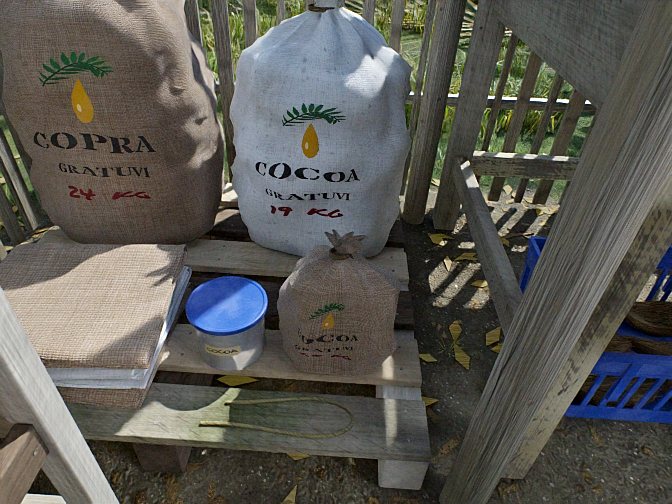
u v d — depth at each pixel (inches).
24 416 17.53
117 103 33.50
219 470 31.96
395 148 36.03
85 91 33.02
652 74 12.56
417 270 50.06
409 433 29.85
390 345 31.21
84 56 32.04
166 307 32.04
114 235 40.44
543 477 32.59
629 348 39.54
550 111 52.92
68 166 36.54
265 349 34.77
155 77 33.39
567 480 32.50
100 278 33.89
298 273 30.01
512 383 21.00
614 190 14.51
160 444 29.43
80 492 21.41
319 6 34.30
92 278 33.88
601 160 14.45
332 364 31.69
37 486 30.59
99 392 29.86
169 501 30.21
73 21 30.80
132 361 28.03
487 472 25.38
